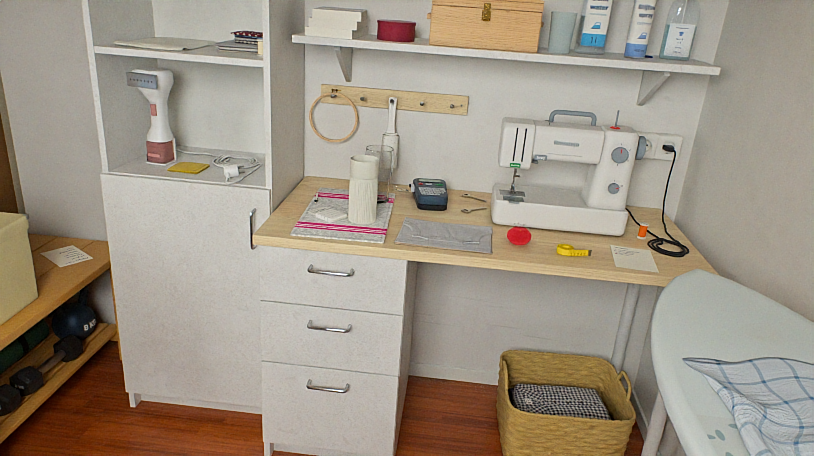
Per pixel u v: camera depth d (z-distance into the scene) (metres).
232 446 1.962
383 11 1.917
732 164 1.678
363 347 1.719
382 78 1.992
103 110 1.744
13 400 1.834
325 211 1.769
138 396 2.119
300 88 1.970
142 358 2.005
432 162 2.076
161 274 1.884
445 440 2.052
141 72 1.775
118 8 1.771
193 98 2.052
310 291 1.671
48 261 2.060
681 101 1.926
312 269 1.646
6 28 2.057
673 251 1.702
